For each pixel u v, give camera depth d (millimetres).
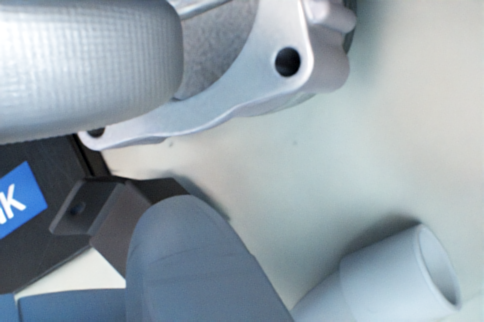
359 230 246
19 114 99
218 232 91
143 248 92
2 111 98
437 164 231
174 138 279
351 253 229
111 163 295
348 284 219
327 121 247
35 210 294
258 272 81
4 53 95
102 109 105
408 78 233
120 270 248
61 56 98
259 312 73
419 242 211
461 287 231
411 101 233
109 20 100
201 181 275
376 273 214
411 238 212
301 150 253
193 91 213
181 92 215
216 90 181
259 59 174
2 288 308
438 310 210
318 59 171
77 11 98
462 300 232
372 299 214
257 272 81
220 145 269
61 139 284
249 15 201
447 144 229
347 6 222
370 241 244
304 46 168
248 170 264
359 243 246
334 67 182
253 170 263
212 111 182
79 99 102
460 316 232
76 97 101
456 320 233
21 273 302
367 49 238
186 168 277
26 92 98
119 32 101
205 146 272
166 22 106
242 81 177
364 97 240
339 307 223
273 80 173
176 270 81
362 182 243
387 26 234
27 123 100
